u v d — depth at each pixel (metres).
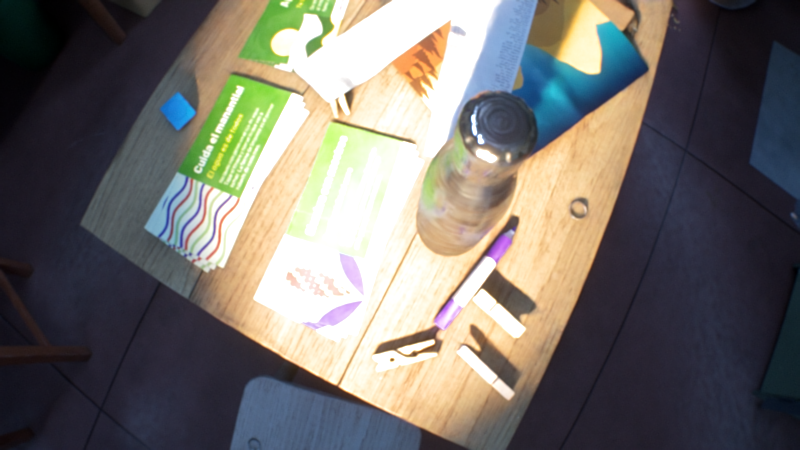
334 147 0.517
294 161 0.518
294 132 0.523
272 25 0.549
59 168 1.282
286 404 0.733
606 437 1.142
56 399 1.140
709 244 1.246
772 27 1.415
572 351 1.189
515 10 0.551
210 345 1.186
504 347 0.480
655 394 1.163
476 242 0.423
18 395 1.137
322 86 0.522
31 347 0.915
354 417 0.730
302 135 0.524
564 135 0.526
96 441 1.120
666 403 1.157
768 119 1.334
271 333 0.482
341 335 0.480
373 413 0.732
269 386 0.738
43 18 1.243
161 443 1.129
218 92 0.535
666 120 1.321
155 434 1.133
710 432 1.136
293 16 0.552
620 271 1.230
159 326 1.193
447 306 0.477
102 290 1.209
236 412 1.153
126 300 1.205
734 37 1.398
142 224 0.503
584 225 0.506
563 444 1.145
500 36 0.540
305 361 0.477
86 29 1.386
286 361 1.008
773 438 1.127
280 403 0.733
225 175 0.511
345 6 0.554
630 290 1.220
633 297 1.222
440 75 0.533
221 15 0.557
